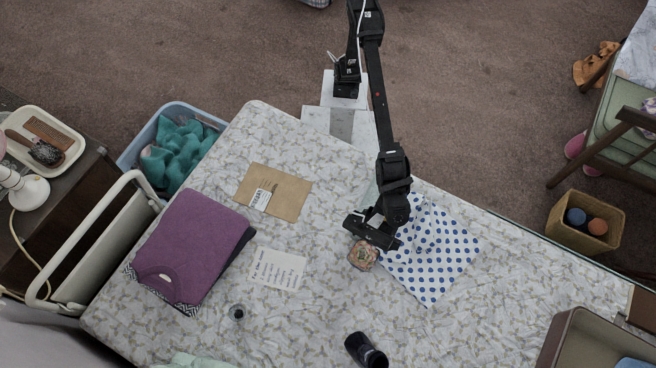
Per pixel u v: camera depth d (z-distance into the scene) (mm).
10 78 2200
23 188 1074
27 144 1176
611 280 1246
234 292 1210
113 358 1238
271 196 1332
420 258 1261
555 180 1923
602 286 1237
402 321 1185
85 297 1258
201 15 2413
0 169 993
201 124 1856
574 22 2457
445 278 1237
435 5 2486
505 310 1203
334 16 2429
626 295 1226
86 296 1261
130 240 1341
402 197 1034
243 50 2308
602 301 1217
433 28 2407
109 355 1244
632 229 1912
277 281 1222
